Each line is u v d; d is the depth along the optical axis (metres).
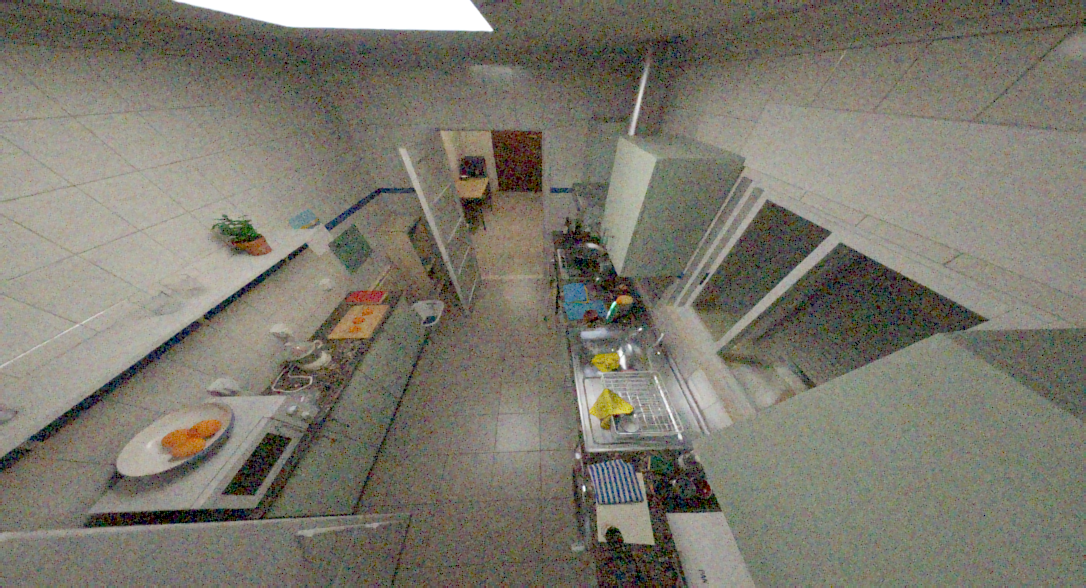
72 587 0.461
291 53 1.662
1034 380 0.254
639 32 1.102
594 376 1.543
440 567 1.487
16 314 0.775
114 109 0.967
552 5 0.730
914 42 0.560
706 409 1.301
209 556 0.650
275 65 1.579
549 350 2.698
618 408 1.358
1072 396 0.238
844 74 0.686
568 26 1.002
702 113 1.267
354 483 1.596
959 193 0.496
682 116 1.438
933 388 0.305
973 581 0.281
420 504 1.708
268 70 1.536
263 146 1.495
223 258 1.290
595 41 1.358
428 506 1.700
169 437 0.972
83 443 0.882
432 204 1.995
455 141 5.139
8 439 0.645
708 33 1.089
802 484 0.464
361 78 1.927
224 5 0.572
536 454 1.943
